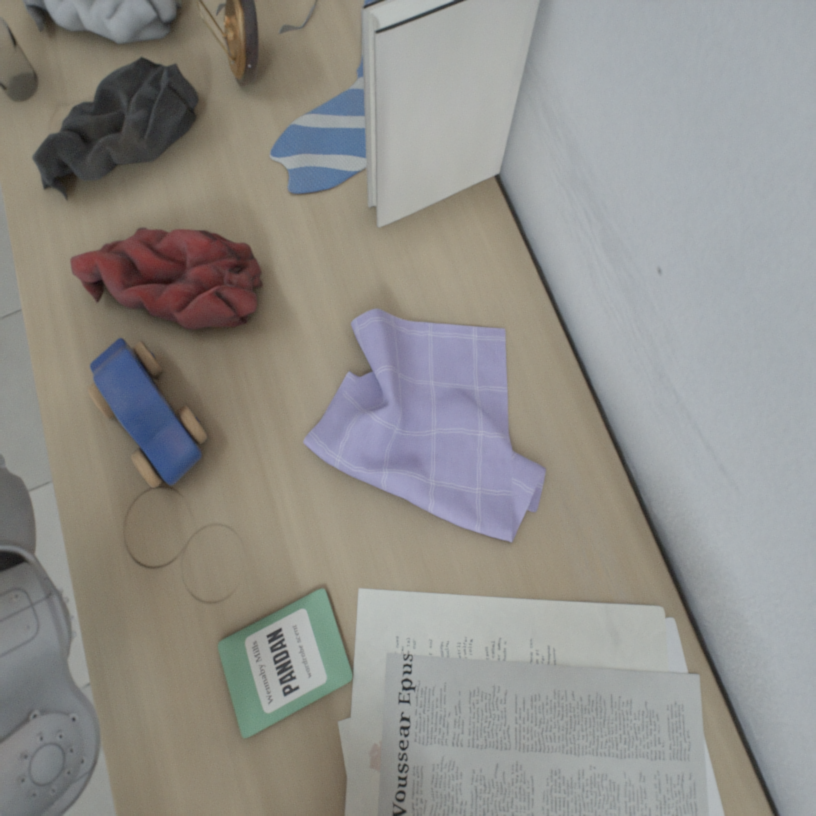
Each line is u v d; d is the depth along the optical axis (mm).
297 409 590
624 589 552
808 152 313
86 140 633
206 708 512
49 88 688
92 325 607
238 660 513
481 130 599
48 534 1387
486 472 571
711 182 386
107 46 708
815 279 332
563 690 523
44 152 592
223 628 531
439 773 502
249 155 670
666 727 518
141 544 549
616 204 494
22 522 349
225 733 507
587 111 494
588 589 551
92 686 514
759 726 513
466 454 574
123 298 574
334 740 509
